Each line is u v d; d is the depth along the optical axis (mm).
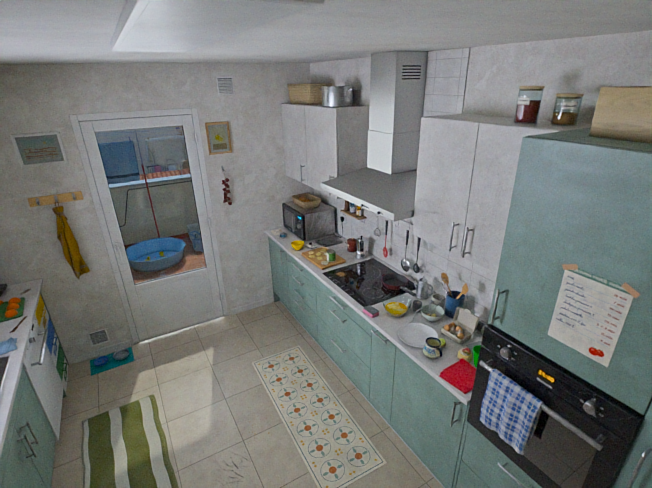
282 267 3818
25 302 2713
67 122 2793
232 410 2903
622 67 1488
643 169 1034
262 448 2596
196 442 2647
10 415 1809
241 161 3574
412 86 2341
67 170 2897
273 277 4150
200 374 3269
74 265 3084
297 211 3645
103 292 3345
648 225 1053
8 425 1858
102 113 2885
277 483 2366
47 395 2542
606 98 1224
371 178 2576
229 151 3466
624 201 1092
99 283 3302
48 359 2777
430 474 2400
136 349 3591
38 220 2912
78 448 2613
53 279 3106
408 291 2619
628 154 1057
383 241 3170
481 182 1806
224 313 4055
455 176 1937
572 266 1266
